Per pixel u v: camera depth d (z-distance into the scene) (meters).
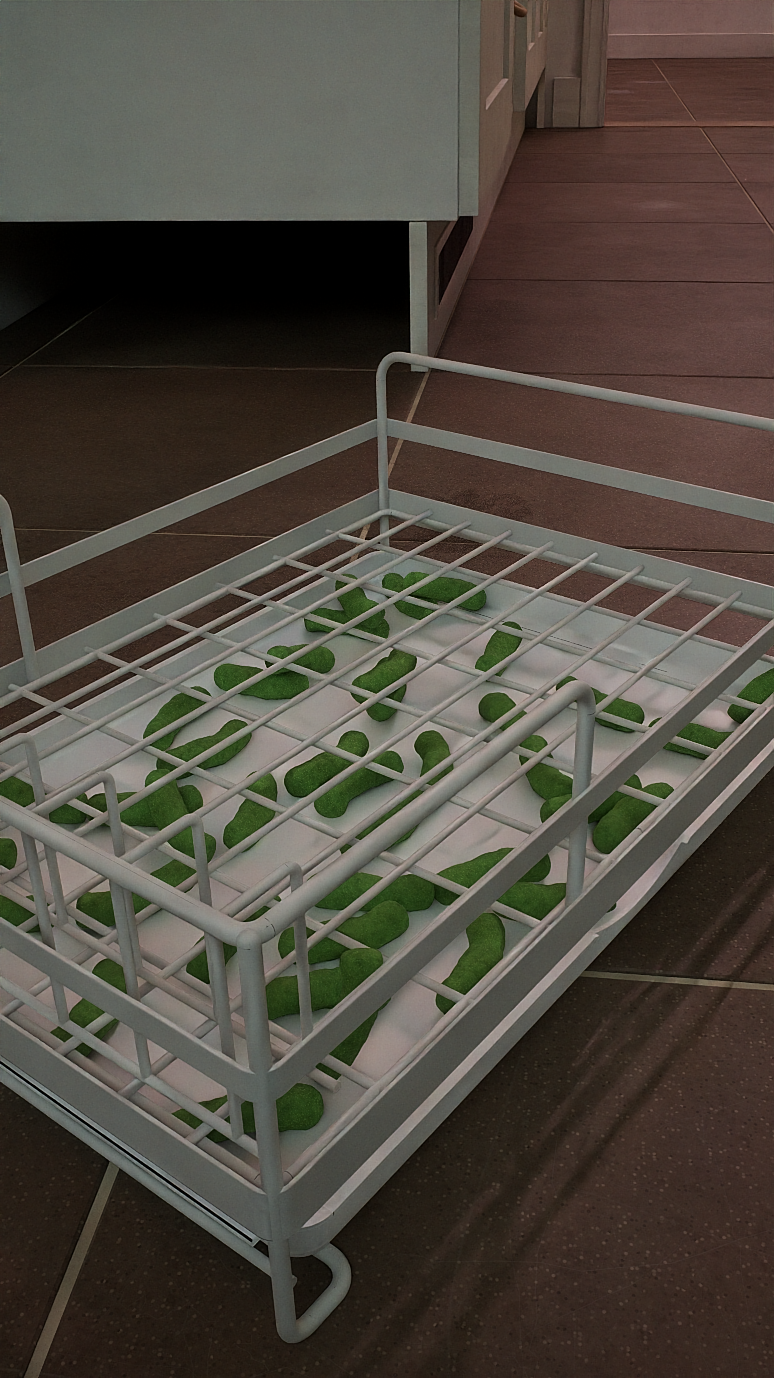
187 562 0.910
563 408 1.205
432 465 1.075
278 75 1.199
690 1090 0.474
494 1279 0.407
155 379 1.323
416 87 1.188
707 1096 0.472
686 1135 0.456
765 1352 0.383
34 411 1.236
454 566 0.728
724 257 1.808
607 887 0.472
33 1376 0.383
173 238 2.034
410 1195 0.436
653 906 0.567
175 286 1.717
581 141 3.049
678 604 0.832
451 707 0.679
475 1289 0.404
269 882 0.344
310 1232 0.385
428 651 0.735
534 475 1.049
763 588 0.680
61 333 1.513
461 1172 0.444
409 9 1.156
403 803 0.579
